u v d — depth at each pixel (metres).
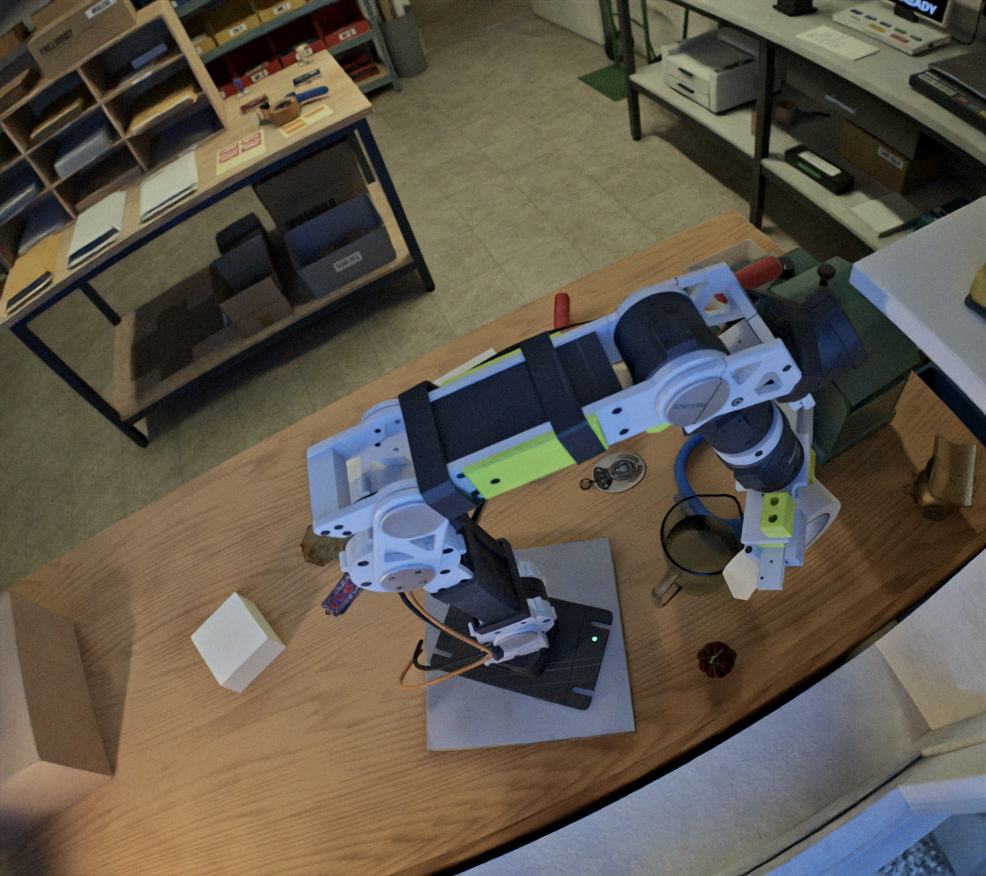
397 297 2.548
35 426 2.762
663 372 0.340
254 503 1.008
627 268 1.098
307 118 1.854
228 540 0.981
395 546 0.405
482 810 0.687
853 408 0.722
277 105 1.879
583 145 2.863
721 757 0.450
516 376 0.383
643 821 0.438
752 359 0.333
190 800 0.758
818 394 0.752
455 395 0.392
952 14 1.427
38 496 2.479
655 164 2.667
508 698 0.738
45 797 0.725
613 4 3.255
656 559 0.808
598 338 0.376
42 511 2.420
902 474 0.779
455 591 0.492
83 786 0.763
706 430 0.417
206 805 0.750
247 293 2.186
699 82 2.155
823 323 0.371
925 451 0.787
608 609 0.770
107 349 2.923
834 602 0.718
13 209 1.790
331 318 2.578
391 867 0.668
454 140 3.145
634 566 0.810
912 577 0.705
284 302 2.295
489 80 3.470
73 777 0.734
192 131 2.062
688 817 0.432
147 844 0.730
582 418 0.346
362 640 0.840
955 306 0.331
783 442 0.436
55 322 3.254
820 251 2.186
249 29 2.994
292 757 0.768
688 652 0.734
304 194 2.332
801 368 0.384
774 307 0.757
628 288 1.071
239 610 0.847
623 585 0.800
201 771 0.779
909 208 1.712
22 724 0.699
